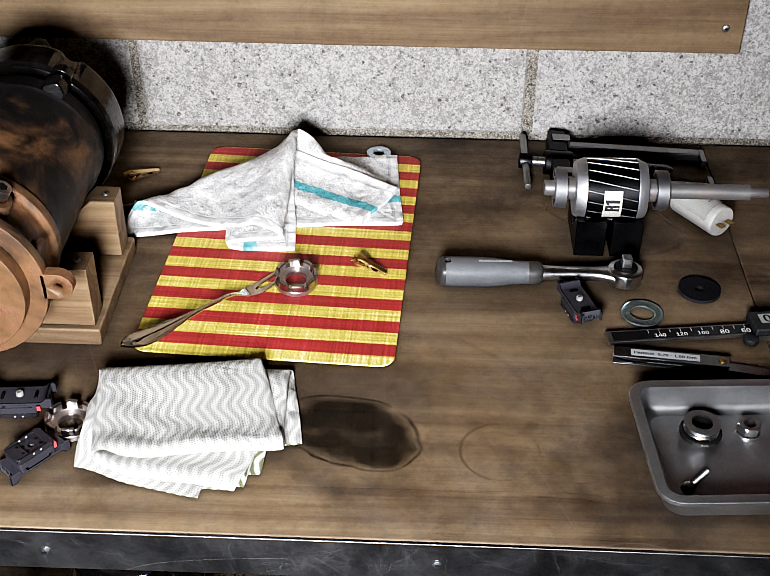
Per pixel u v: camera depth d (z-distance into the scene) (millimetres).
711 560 891
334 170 1280
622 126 1375
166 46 1339
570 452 973
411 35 1298
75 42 1343
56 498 929
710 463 958
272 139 1383
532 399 1024
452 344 1083
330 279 1158
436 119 1381
